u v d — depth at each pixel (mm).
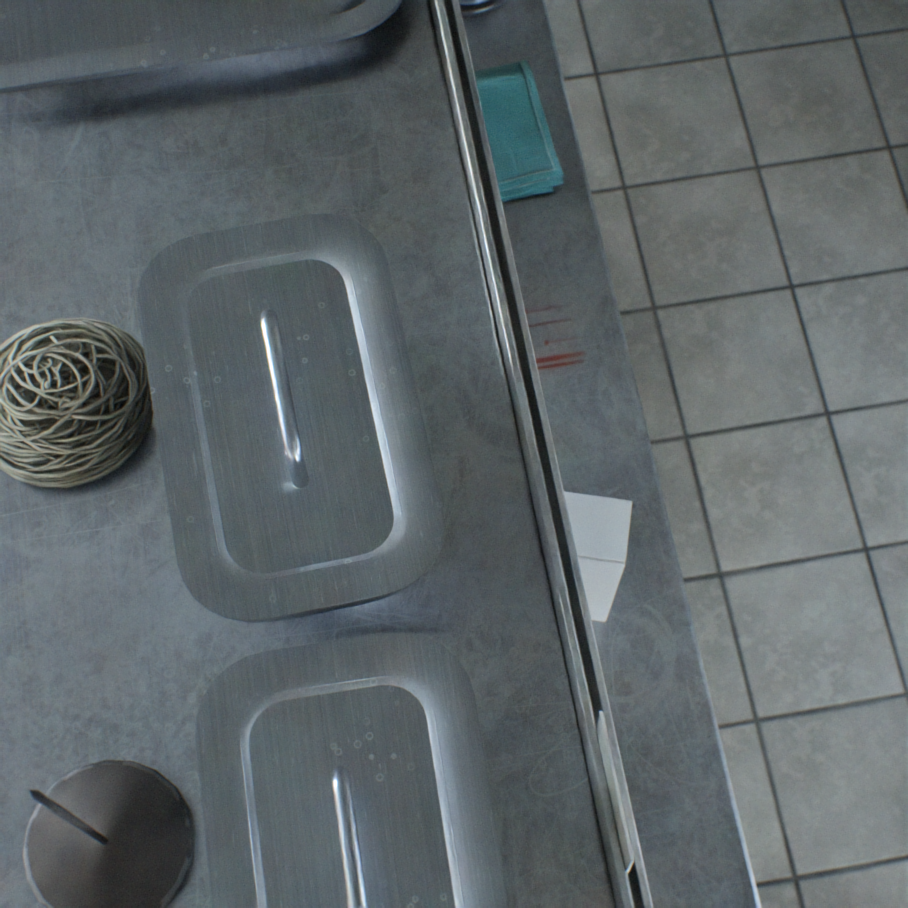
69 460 704
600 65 2420
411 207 774
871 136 2377
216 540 643
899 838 2001
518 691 687
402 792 609
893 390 2226
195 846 662
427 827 604
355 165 782
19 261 761
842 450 2192
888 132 2380
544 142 1252
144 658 691
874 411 2214
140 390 713
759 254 2303
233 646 693
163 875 648
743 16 2454
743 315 2267
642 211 2328
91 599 700
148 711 682
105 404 706
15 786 670
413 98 796
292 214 772
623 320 2263
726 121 2385
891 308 2272
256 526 647
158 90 797
